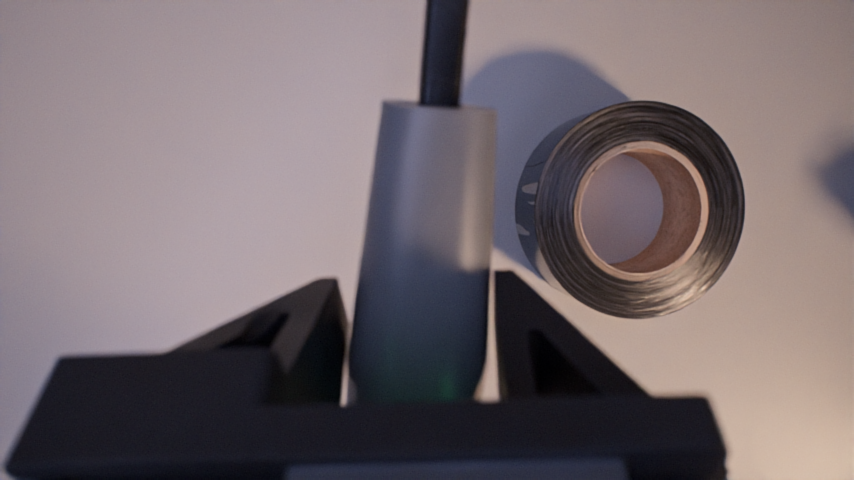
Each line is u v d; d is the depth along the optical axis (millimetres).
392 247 119
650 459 73
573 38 416
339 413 77
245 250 408
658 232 429
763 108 431
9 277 396
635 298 383
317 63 402
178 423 78
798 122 434
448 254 119
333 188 410
